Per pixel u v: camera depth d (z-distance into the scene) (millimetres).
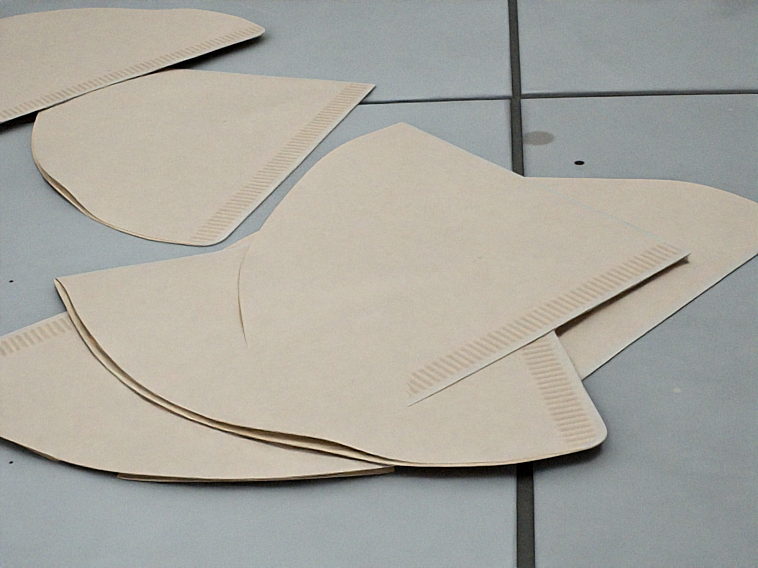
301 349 345
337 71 498
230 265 380
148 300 366
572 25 519
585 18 524
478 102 467
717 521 289
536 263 369
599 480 304
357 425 316
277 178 431
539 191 401
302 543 294
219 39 522
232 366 342
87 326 357
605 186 408
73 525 303
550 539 289
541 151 434
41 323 370
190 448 319
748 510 291
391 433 315
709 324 350
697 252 374
